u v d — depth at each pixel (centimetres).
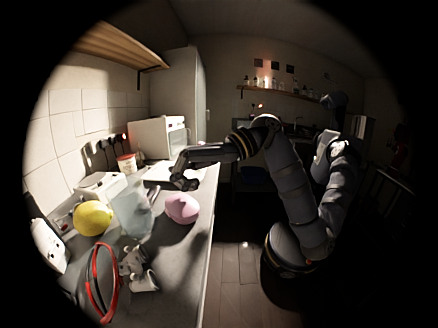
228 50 121.4
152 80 68.1
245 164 197.0
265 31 92.0
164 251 17.2
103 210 17.3
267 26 80.3
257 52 119.9
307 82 131.6
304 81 131.7
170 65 63.6
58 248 7.1
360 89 111.5
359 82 105.4
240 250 98.8
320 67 114.7
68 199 23.3
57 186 19.4
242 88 139.4
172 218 22.8
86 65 19.2
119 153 54.7
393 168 52.1
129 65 42.1
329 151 38.9
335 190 25.5
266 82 131.2
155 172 41.0
